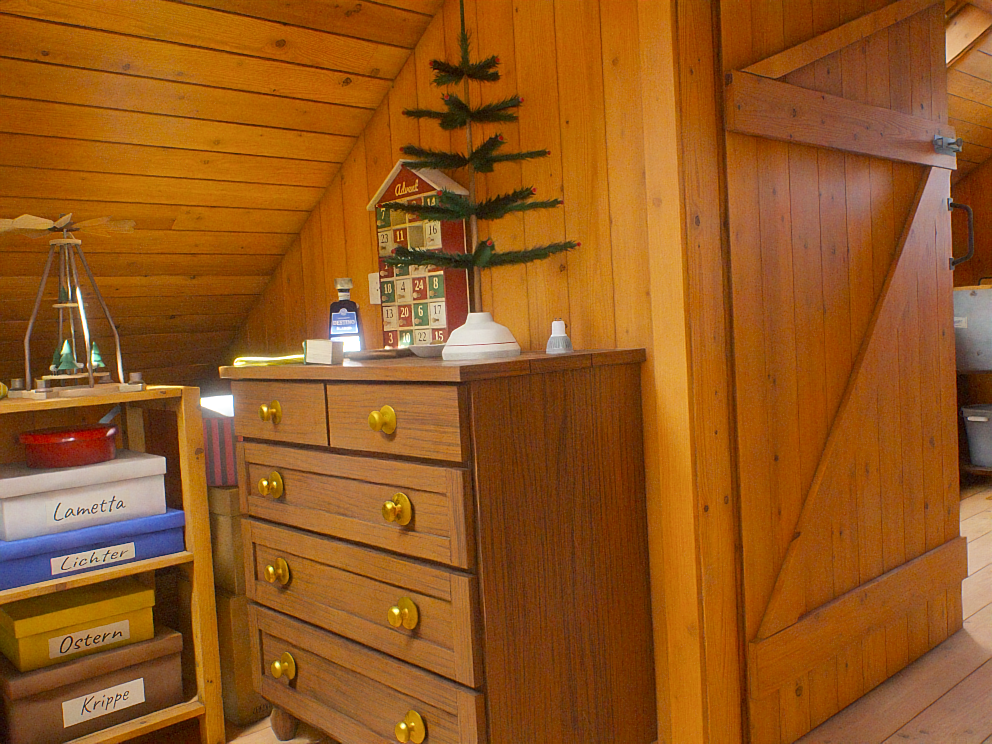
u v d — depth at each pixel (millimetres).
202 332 2741
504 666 1424
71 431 1848
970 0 2916
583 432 1547
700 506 1580
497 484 1413
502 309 1916
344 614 1658
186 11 1724
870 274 2040
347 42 1964
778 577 1775
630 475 1631
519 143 1840
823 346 1897
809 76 1857
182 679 2092
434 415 1415
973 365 4080
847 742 1819
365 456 1592
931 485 2262
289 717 1958
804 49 1810
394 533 1520
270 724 2056
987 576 2846
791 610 1779
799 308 1831
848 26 1933
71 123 1841
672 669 1632
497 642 1414
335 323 2004
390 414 1497
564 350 1606
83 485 1810
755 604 1723
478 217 1645
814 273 1872
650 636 1670
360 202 2273
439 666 1456
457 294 1941
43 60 1686
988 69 3456
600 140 1682
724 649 1630
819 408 1886
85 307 2392
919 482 2215
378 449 1536
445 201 1507
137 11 1679
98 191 2041
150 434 2956
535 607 1470
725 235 1669
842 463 1918
